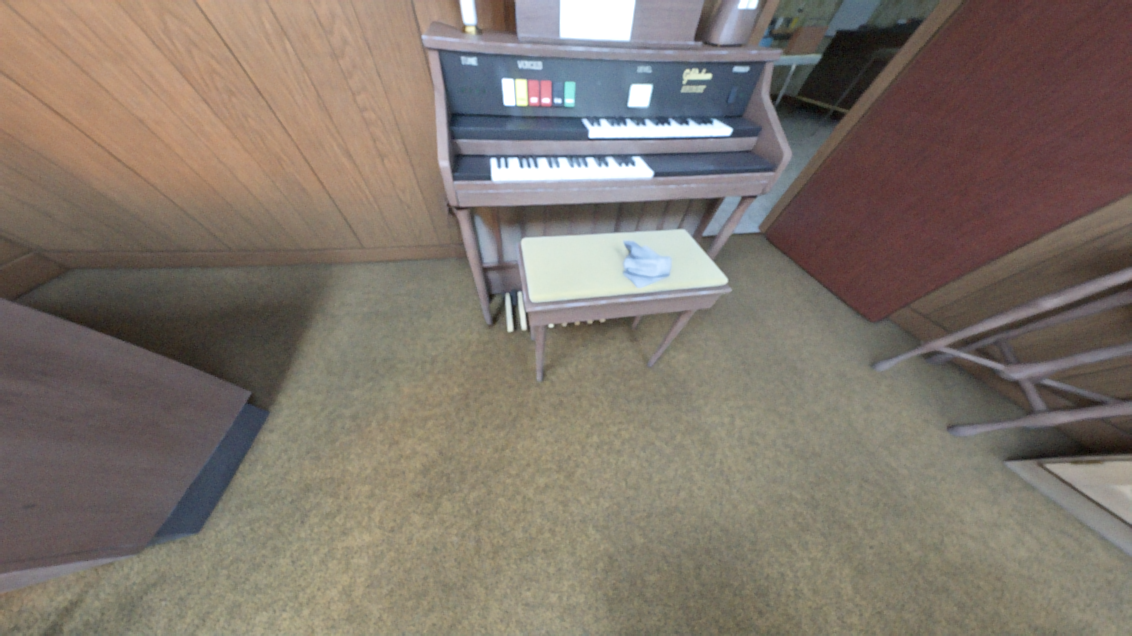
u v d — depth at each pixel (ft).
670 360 4.102
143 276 4.568
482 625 2.298
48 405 1.980
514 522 2.729
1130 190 3.133
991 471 3.385
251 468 2.934
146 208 4.048
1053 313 3.713
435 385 3.626
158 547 2.563
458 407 3.450
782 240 6.078
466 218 2.772
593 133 2.778
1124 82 3.162
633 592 2.468
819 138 11.552
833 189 5.145
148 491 2.337
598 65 2.727
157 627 2.295
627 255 2.701
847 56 11.858
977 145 3.799
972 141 3.829
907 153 4.309
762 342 4.430
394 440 3.160
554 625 2.318
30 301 4.149
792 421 3.592
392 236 4.856
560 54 2.600
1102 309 3.322
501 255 3.903
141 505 2.303
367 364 3.773
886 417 3.717
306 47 3.064
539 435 3.283
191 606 2.351
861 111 4.841
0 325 1.880
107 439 2.169
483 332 4.246
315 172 3.930
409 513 2.734
